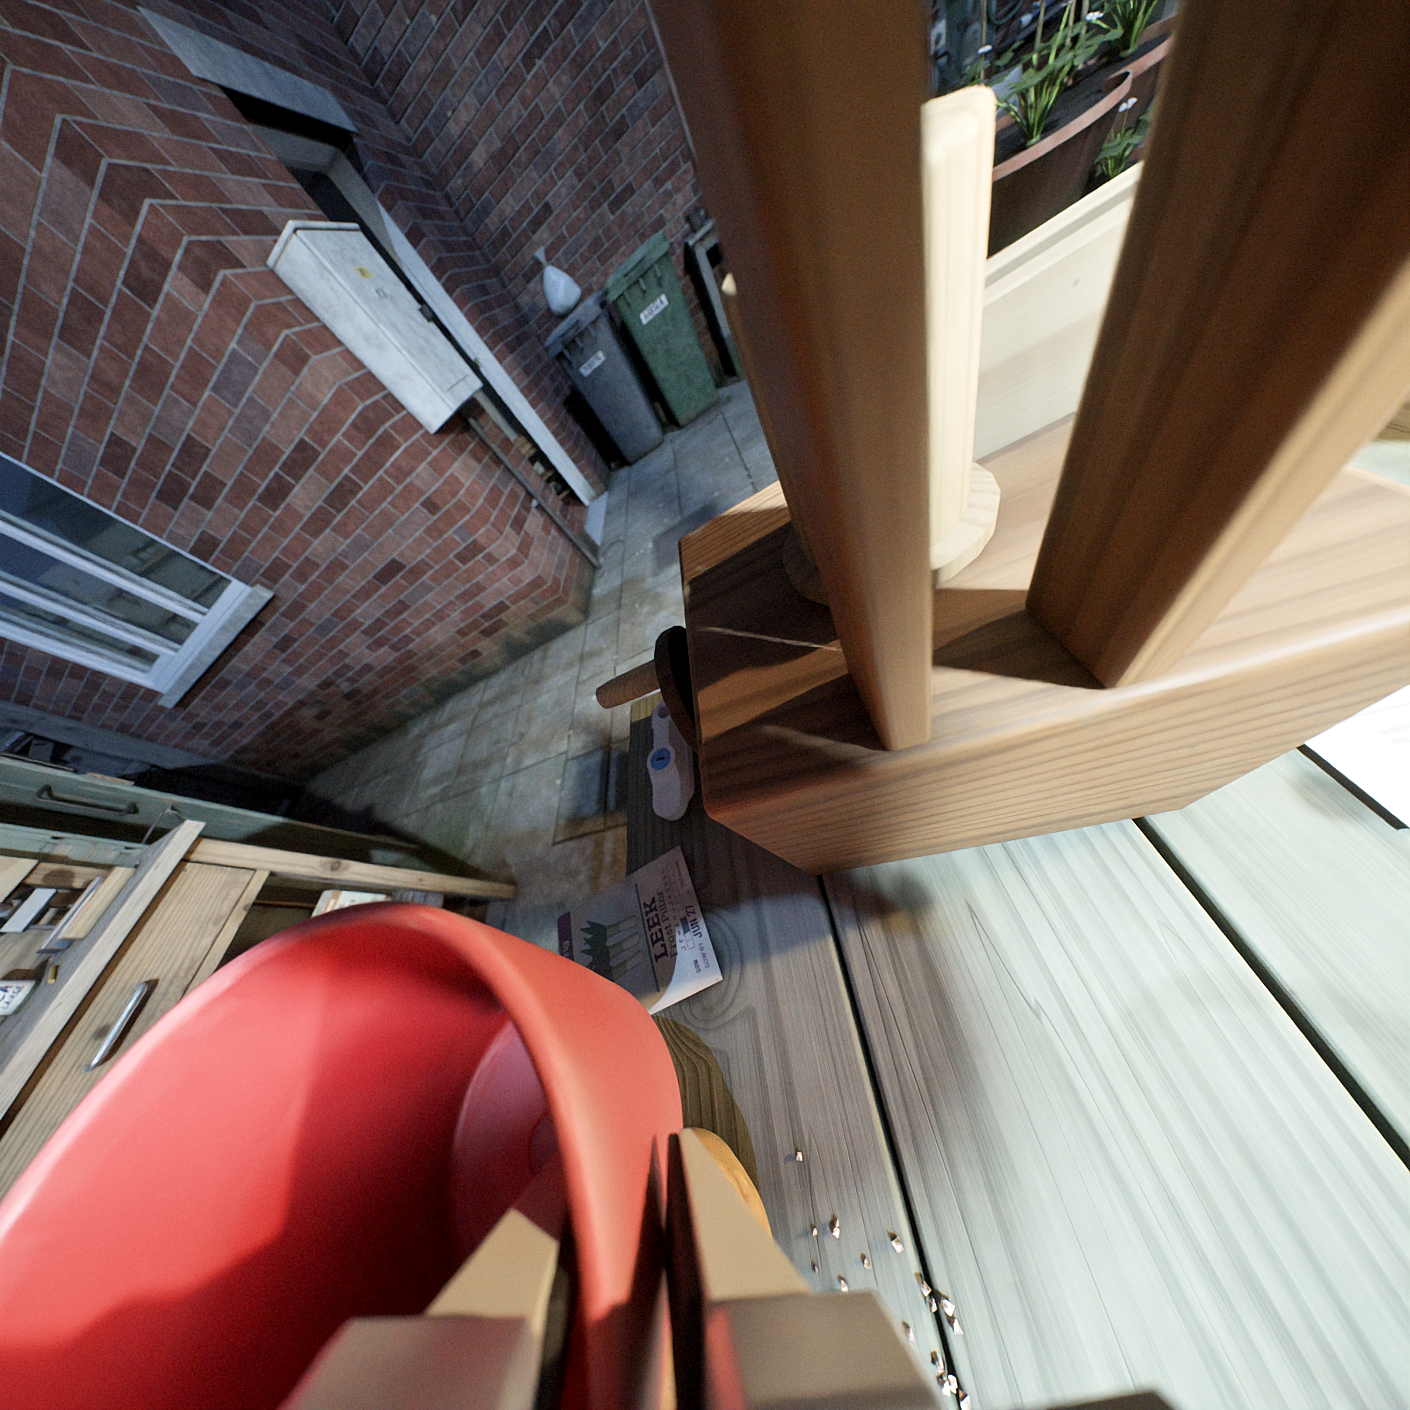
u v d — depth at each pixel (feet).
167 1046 0.201
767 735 0.327
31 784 3.258
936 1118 0.417
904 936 0.514
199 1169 0.216
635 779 0.927
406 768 7.757
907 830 0.408
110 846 3.048
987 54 6.819
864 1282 0.382
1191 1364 0.281
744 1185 0.409
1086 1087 0.377
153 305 3.355
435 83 6.694
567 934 0.788
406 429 4.604
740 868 0.680
